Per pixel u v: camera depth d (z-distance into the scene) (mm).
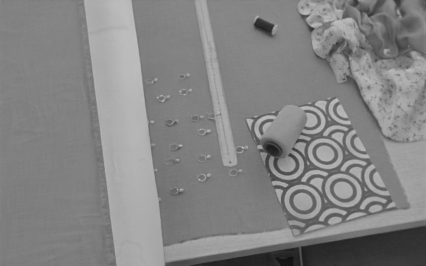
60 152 789
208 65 1095
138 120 844
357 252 1122
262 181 944
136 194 754
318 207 912
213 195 926
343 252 1121
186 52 1116
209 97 1049
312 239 889
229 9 1192
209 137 995
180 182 939
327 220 899
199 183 939
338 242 1134
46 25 938
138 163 790
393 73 1041
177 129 1004
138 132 827
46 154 787
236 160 966
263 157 968
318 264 1107
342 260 1112
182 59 1104
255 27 1162
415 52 1068
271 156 969
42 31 929
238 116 1024
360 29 1088
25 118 823
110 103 842
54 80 867
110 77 871
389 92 1052
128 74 887
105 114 831
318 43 1128
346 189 933
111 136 807
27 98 845
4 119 821
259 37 1145
